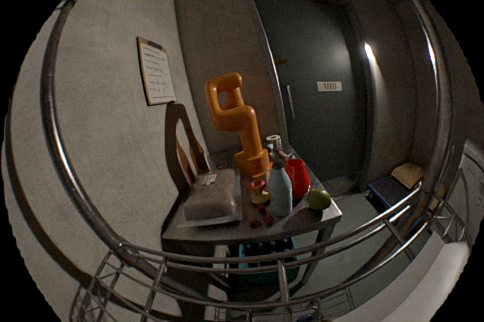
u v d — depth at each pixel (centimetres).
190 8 48.7
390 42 41.0
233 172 52.4
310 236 96.2
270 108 84.2
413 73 46.3
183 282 33.4
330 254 8.4
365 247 63.4
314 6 48.9
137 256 10.8
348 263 60.1
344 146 101.6
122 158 26.7
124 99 27.2
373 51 53.1
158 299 19.4
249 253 79.9
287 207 32.7
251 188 38.8
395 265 34.0
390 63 53.0
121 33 17.6
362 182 112.4
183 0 43.5
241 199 45.2
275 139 79.1
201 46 65.3
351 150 102.9
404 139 84.3
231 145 95.6
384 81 63.4
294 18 58.1
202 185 44.0
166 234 34.6
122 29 17.1
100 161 19.2
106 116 21.0
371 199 98.4
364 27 43.6
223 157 84.9
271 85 77.6
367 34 46.4
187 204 37.2
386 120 79.1
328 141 100.5
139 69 31.9
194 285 38.0
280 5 53.0
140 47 28.3
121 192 24.4
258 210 38.8
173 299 24.3
